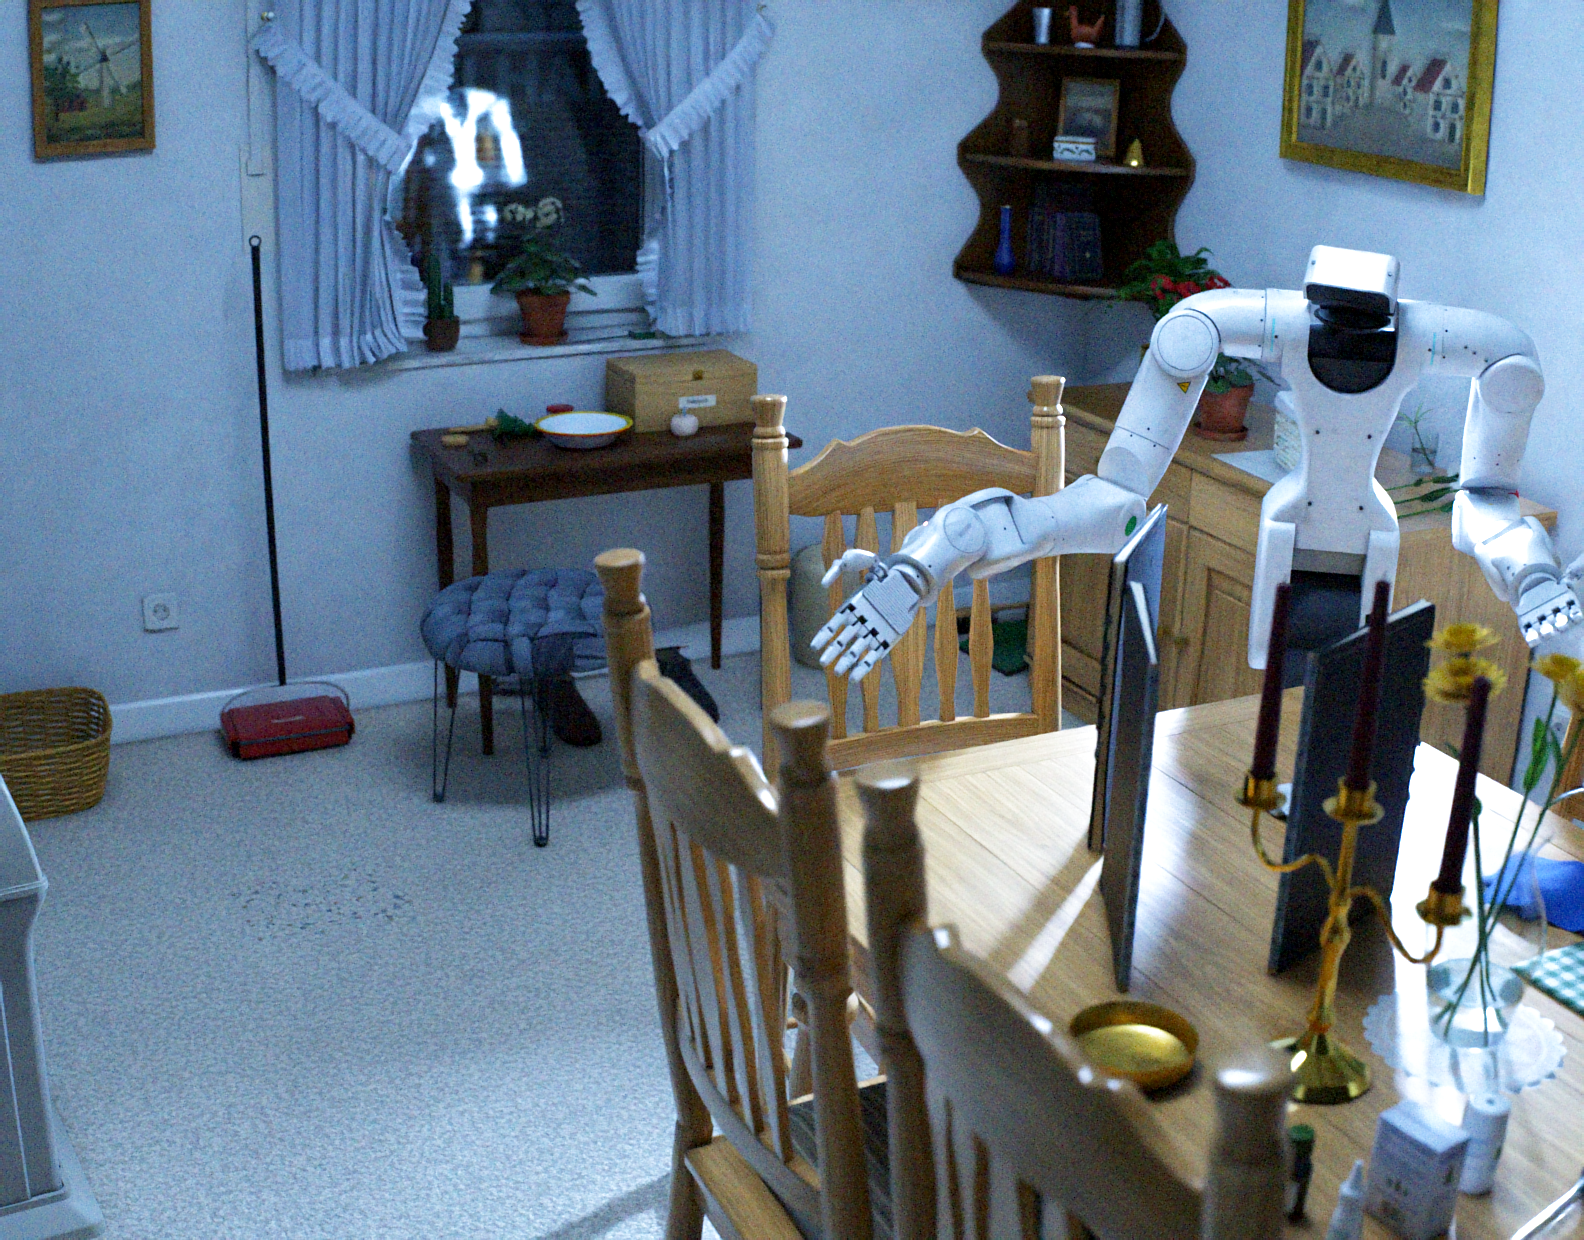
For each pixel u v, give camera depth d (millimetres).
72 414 3857
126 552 4005
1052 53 4603
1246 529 3689
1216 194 4353
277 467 4101
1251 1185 963
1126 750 1809
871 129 4475
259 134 3840
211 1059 2917
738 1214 1893
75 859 3563
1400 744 1842
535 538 4434
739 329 4439
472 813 3834
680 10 4138
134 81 3679
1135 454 2562
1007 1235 1220
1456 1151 1356
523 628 3581
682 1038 1901
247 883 3503
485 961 3262
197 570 4091
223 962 3215
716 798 1548
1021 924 1878
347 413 4135
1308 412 2532
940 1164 1329
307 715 4145
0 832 2239
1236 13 4174
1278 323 2487
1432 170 3632
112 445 3918
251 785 3927
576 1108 2840
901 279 4642
